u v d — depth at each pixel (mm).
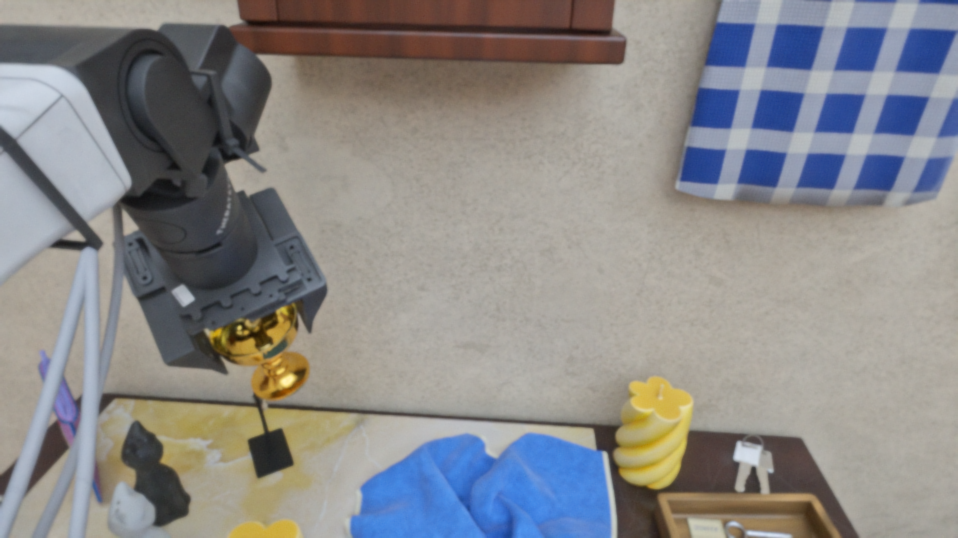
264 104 352
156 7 491
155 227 295
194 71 268
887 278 571
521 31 381
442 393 687
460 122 522
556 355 647
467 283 608
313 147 544
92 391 194
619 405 677
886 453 686
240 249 355
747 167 485
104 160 216
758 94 456
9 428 773
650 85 495
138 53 234
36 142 191
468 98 511
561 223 565
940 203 529
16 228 190
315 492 577
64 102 196
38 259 631
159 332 377
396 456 621
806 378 639
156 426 653
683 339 624
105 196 219
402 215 573
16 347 699
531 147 529
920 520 740
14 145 181
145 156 239
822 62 434
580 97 504
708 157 480
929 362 617
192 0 486
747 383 648
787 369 635
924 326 595
